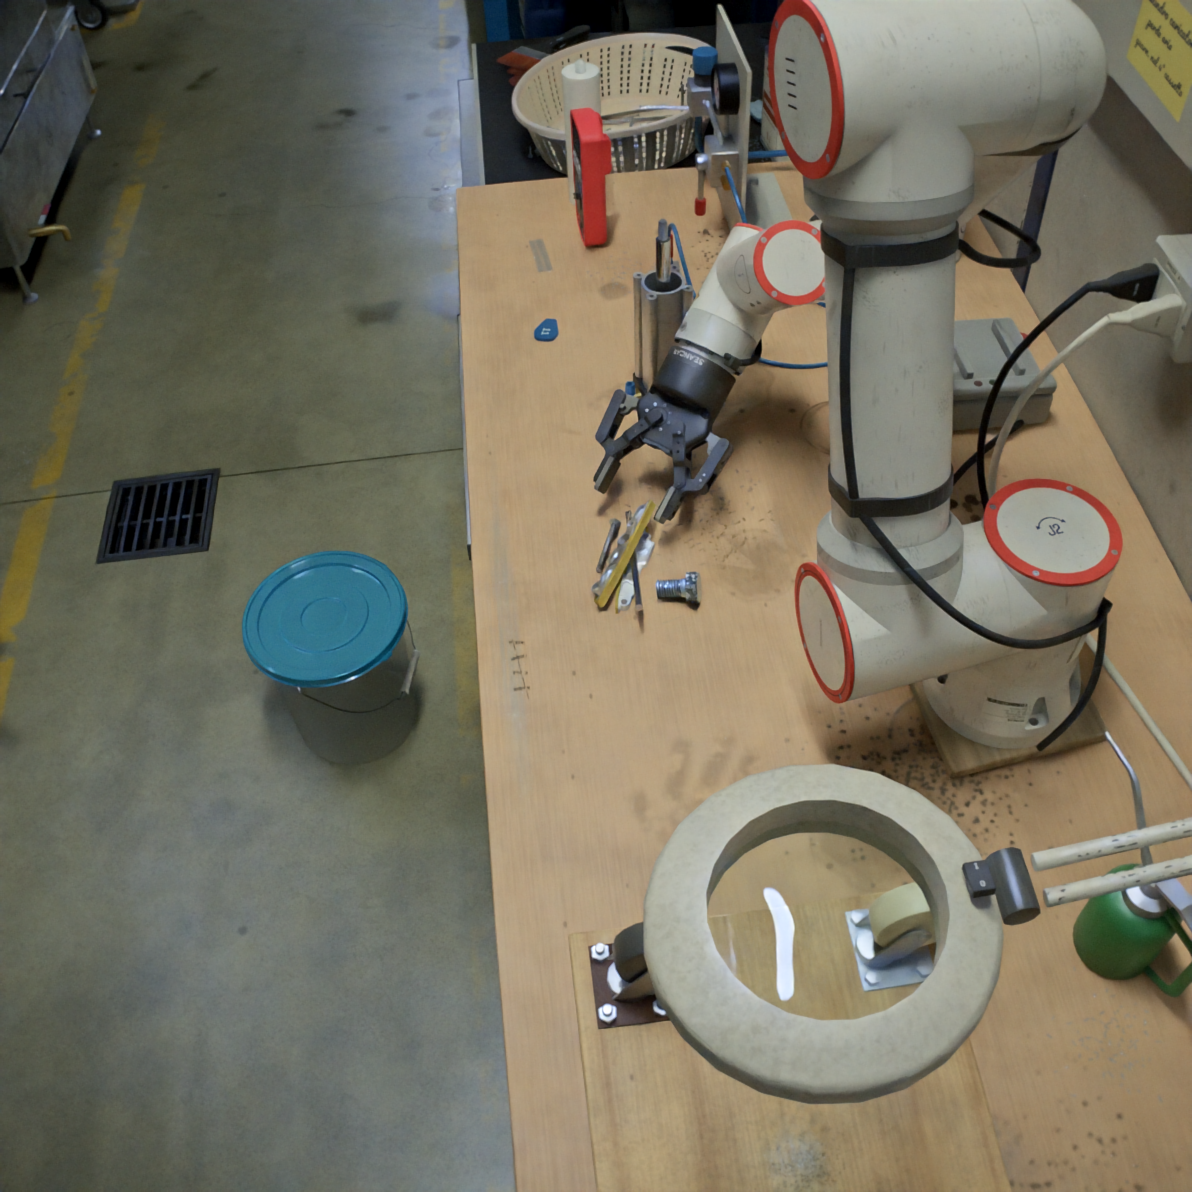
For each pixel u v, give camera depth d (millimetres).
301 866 2002
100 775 2118
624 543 1237
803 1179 839
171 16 4218
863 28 693
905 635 928
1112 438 1351
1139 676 1147
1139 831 583
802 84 741
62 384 2832
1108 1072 901
